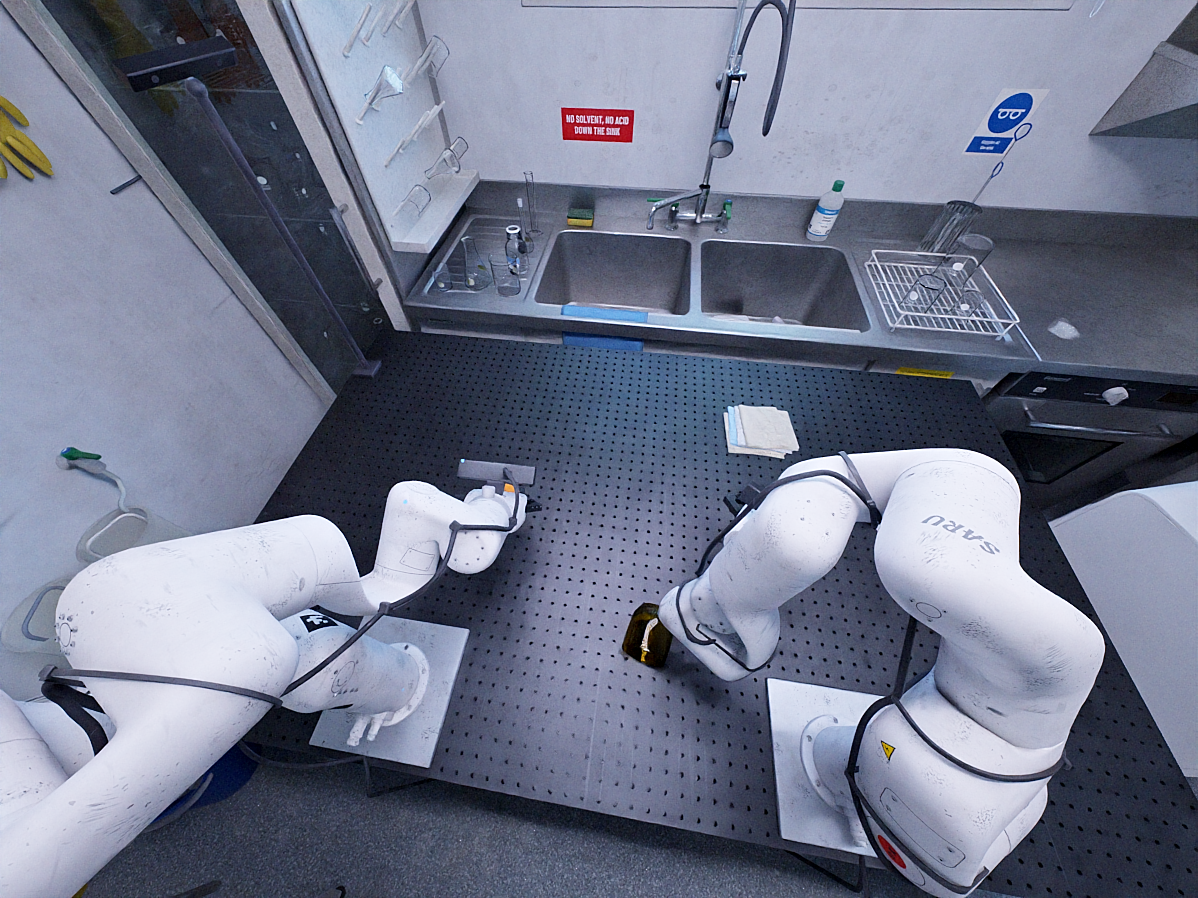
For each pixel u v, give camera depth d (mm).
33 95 947
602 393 1117
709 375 1148
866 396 1093
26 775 216
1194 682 850
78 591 247
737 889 1162
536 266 1401
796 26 1116
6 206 927
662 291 1659
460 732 684
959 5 1039
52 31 899
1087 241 1398
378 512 921
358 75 988
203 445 1421
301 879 1189
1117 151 1216
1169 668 884
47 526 1057
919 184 1358
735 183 1440
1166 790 626
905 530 312
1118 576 949
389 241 1200
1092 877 574
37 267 986
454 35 1242
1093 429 1212
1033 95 1149
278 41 845
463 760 662
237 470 1557
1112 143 1203
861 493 405
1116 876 575
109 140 1086
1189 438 1599
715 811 621
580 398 1107
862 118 1247
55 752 272
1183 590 850
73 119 1016
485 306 1268
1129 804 618
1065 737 326
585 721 690
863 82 1183
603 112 1335
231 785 1253
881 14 1075
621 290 1685
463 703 708
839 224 1478
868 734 378
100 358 1121
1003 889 569
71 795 197
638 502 924
